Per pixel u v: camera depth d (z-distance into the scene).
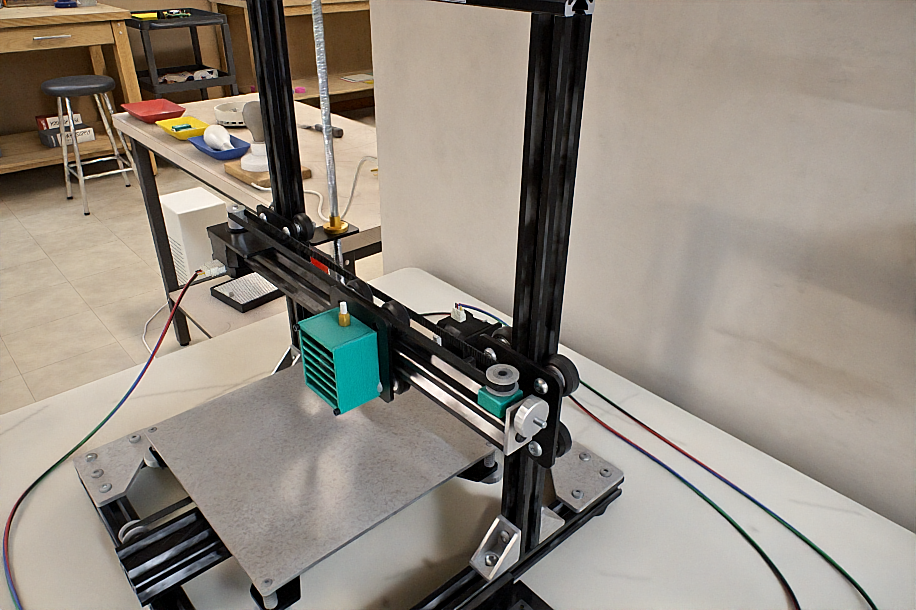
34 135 3.863
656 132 0.585
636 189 0.620
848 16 0.448
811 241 0.515
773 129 0.509
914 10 0.420
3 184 3.774
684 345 0.636
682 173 0.579
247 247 0.541
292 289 0.516
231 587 0.461
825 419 0.553
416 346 0.422
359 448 0.479
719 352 0.610
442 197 0.844
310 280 0.509
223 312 2.099
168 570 0.418
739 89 0.518
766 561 0.484
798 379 0.560
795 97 0.490
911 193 0.454
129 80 3.623
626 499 0.536
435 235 0.881
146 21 3.605
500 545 0.456
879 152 0.460
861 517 0.521
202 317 2.071
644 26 0.561
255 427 0.499
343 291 0.436
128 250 3.016
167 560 0.430
